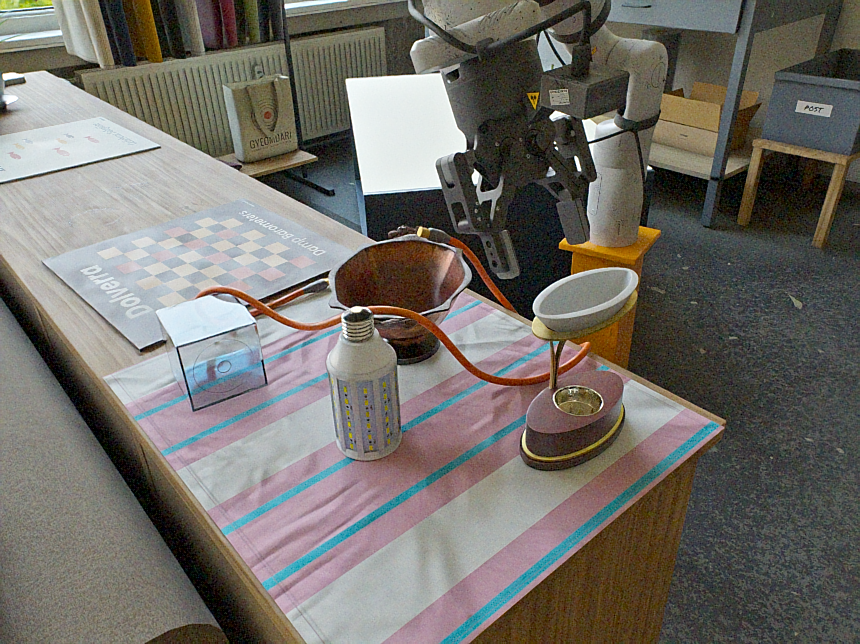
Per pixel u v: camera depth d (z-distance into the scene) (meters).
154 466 0.655
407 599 0.481
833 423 1.800
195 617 0.511
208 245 0.984
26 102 1.750
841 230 2.783
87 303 0.857
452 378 0.699
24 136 1.477
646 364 2.045
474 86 0.501
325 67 3.660
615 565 0.621
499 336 0.763
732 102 2.581
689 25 2.584
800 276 2.472
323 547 0.522
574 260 1.246
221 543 0.536
